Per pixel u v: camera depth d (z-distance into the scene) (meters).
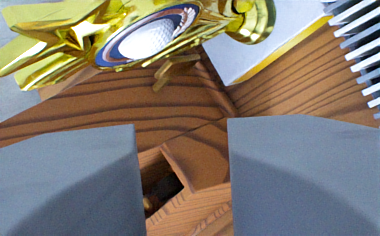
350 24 0.281
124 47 0.265
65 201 0.055
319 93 0.356
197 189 0.340
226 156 0.364
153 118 0.353
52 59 0.262
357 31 0.299
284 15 0.338
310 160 0.059
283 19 0.339
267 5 0.337
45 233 0.051
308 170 0.055
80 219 0.058
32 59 0.238
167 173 0.422
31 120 0.313
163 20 0.264
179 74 0.360
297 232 0.057
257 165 0.062
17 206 0.051
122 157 0.067
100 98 0.342
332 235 0.050
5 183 0.059
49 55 0.243
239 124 0.084
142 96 0.358
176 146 0.349
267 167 0.060
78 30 0.242
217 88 0.387
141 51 0.267
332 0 0.297
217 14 0.308
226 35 0.364
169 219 0.365
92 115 0.333
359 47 0.304
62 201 0.054
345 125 0.078
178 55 0.392
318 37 0.350
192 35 0.314
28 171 0.064
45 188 0.056
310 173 0.054
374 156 0.059
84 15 0.225
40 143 0.082
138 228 0.071
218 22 0.316
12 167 0.067
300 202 0.055
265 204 0.062
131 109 0.349
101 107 0.339
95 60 0.269
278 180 0.058
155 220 0.361
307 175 0.054
